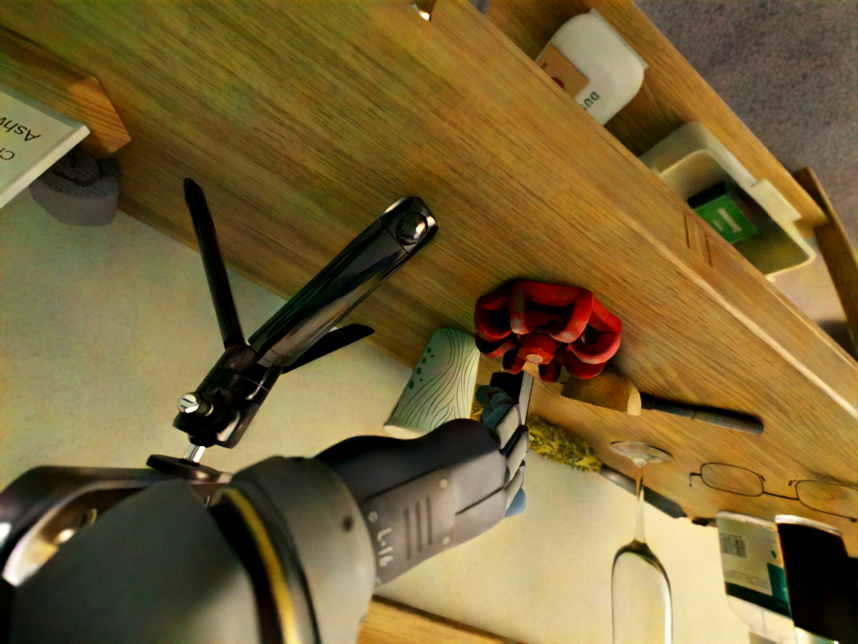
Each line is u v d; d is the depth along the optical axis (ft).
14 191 0.632
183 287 1.230
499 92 0.458
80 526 0.401
